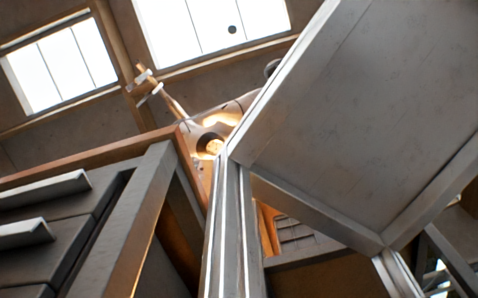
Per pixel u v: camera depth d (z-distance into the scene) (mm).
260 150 395
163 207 557
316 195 474
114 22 5257
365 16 353
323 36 330
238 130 423
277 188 422
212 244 274
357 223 494
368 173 457
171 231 584
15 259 283
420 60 376
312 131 424
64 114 6315
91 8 4651
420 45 367
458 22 351
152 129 5988
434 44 366
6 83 6330
